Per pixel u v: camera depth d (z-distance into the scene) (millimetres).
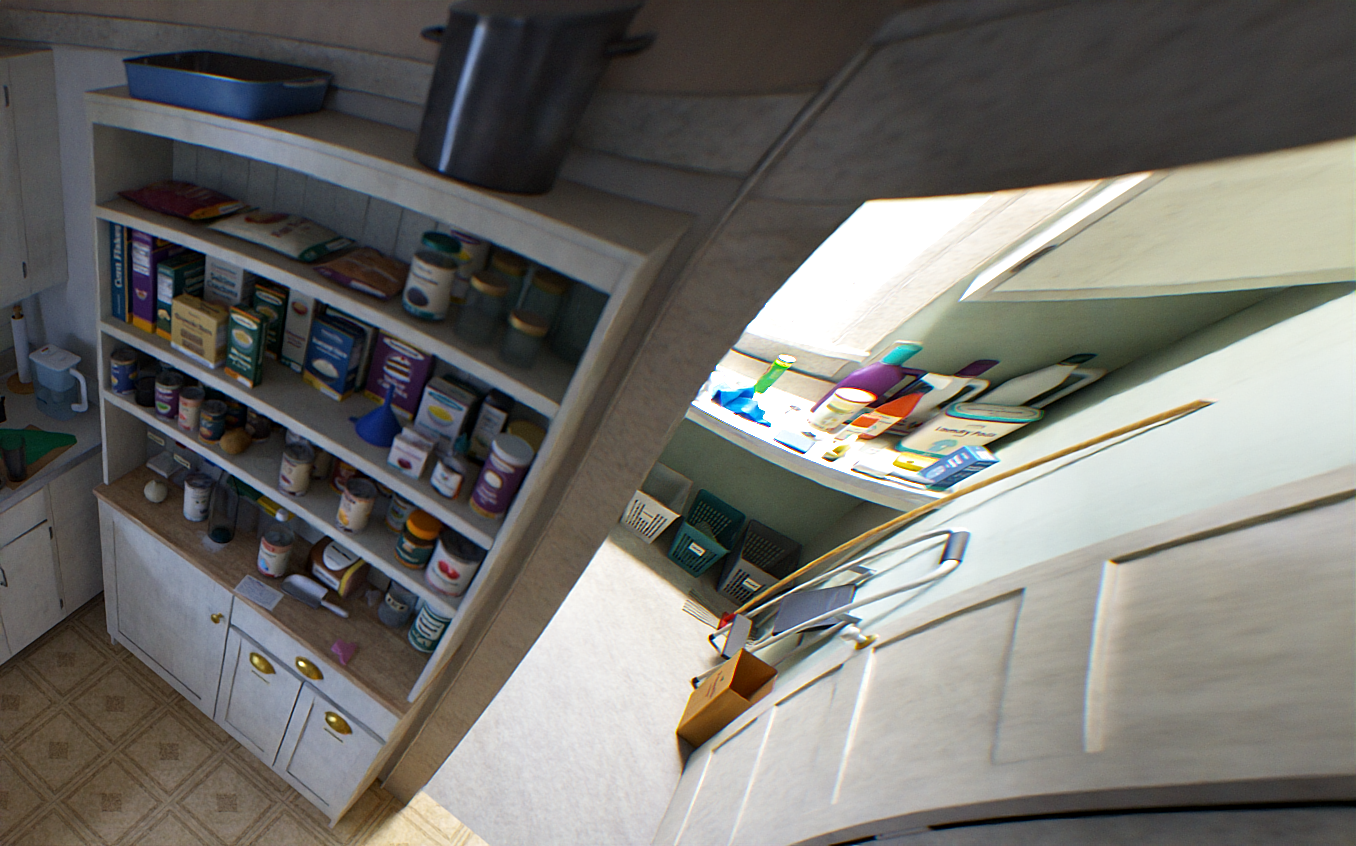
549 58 716
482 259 1087
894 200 746
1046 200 2217
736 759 2099
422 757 2260
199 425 1779
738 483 3164
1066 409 2291
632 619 3045
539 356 1075
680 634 2992
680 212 860
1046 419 2315
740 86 777
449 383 1314
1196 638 1210
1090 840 1074
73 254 2034
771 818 1637
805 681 1949
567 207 842
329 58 1073
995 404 2378
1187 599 1280
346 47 1046
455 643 1667
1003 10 677
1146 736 1116
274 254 1272
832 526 2904
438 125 842
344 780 2149
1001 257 2301
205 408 1687
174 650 2516
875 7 717
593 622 3029
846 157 748
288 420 1471
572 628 3006
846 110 736
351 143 974
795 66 752
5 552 2338
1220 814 1028
